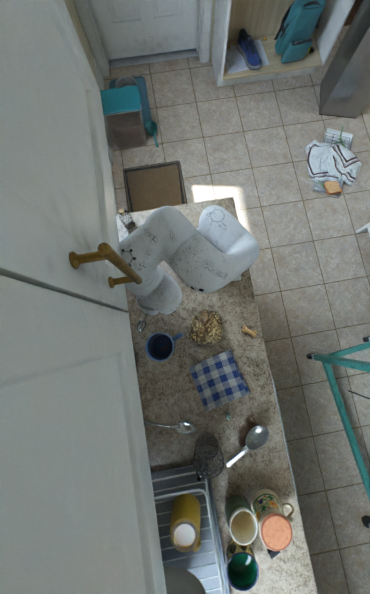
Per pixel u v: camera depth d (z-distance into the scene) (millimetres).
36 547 128
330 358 1411
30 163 184
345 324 1746
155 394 788
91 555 177
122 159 1921
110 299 295
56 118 245
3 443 119
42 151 206
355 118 2003
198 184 1895
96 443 213
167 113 1988
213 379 790
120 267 238
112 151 1924
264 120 1991
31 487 132
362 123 1999
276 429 777
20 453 128
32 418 141
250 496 747
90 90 369
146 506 293
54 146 230
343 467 1603
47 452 149
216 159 1931
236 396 779
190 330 809
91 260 210
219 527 733
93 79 393
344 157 1869
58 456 158
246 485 751
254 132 1972
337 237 1846
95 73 1861
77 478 175
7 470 119
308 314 1754
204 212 583
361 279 1799
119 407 284
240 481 753
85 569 167
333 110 1957
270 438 773
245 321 828
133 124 1744
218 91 2027
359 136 1980
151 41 1970
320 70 2071
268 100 2020
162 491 742
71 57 323
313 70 2044
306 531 1544
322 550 1529
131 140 1858
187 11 1830
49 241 178
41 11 253
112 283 301
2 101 164
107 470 225
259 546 727
